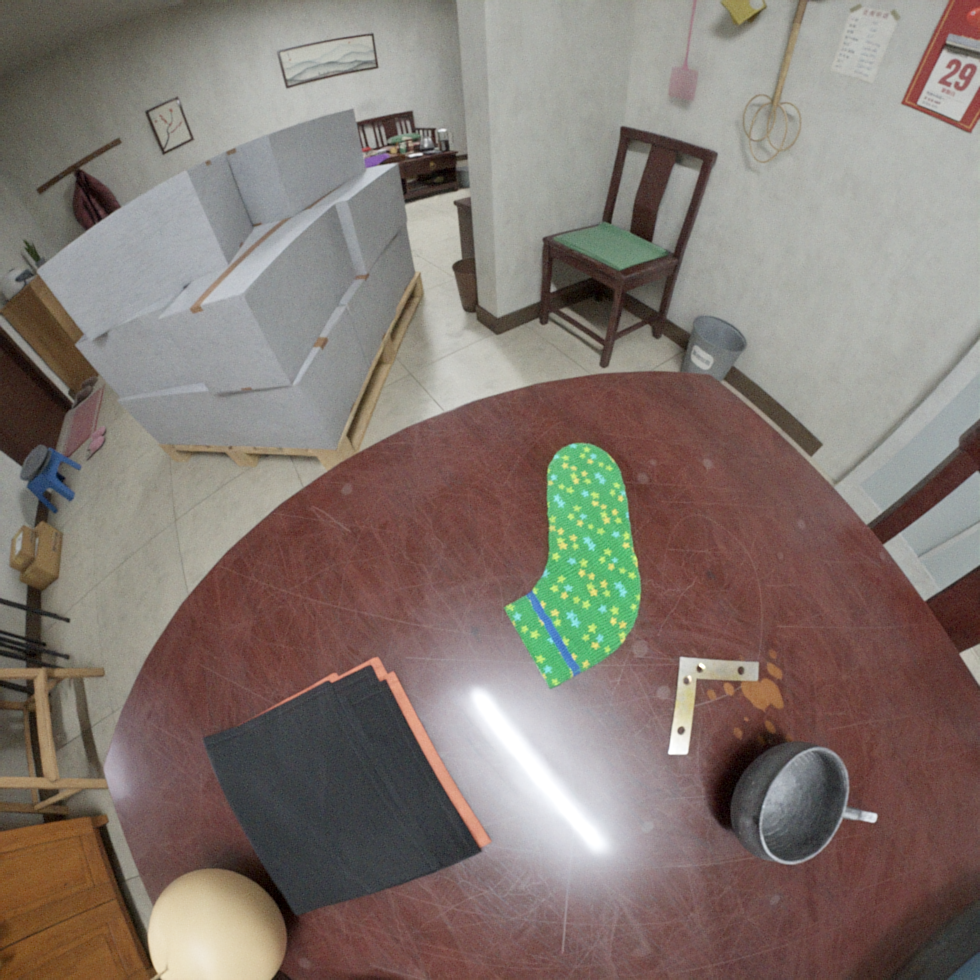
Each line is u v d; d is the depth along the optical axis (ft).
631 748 0.724
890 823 0.434
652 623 0.882
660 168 3.362
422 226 8.070
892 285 2.059
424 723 0.780
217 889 0.371
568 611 0.903
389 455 1.184
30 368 4.268
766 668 0.783
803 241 2.686
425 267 6.712
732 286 3.868
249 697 0.792
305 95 7.424
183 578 3.498
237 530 3.824
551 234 4.446
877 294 2.266
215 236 2.176
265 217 2.935
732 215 3.222
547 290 4.923
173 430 3.688
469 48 2.105
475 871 0.578
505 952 0.444
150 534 3.809
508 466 1.145
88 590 3.334
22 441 3.864
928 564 2.679
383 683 0.817
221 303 2.106
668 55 2.196
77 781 1.573
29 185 3.479
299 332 2.911
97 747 2.248
